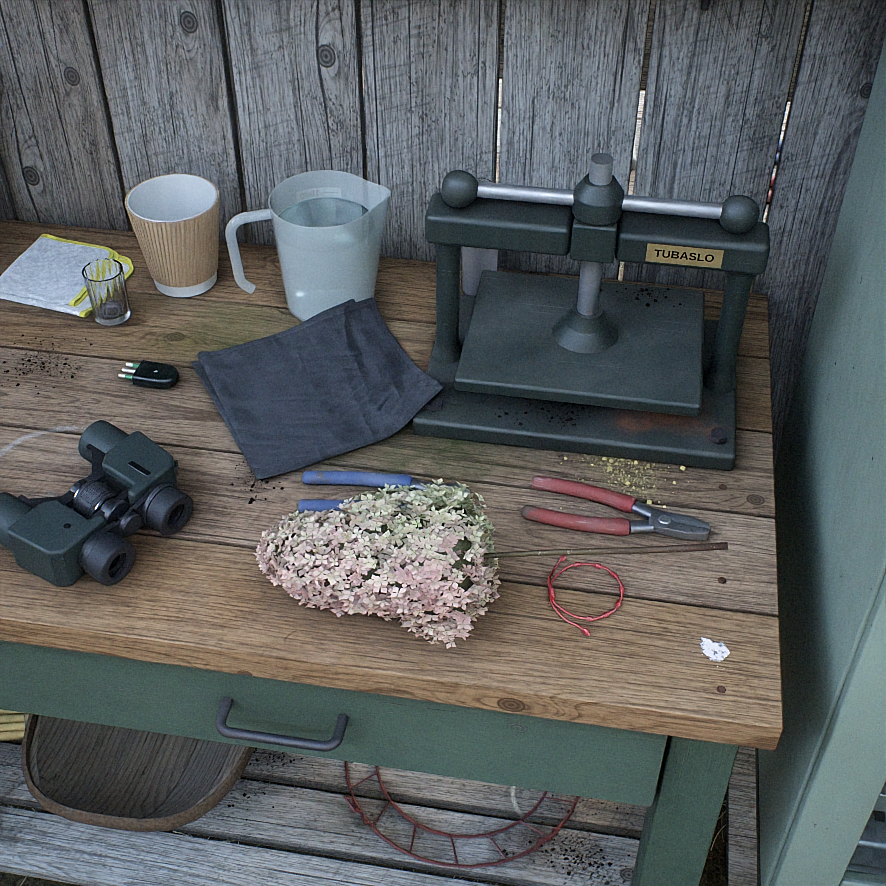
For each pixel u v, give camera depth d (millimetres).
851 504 1080
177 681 1145
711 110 1291
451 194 1160
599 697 1021
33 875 1539
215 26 1321
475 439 1239
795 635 1279
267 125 1393
